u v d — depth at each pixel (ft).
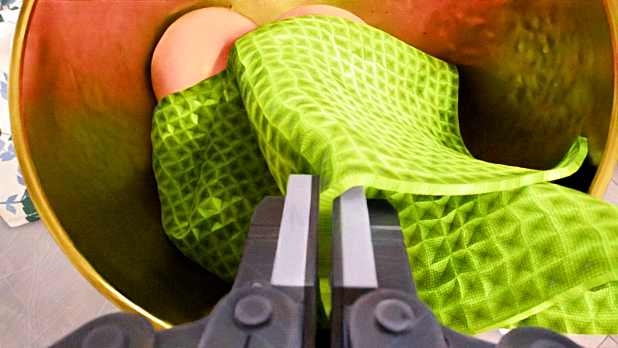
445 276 0.382
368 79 0.570
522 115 0.634
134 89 0.706
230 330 0.181
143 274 0.546
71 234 0.438
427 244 0.411
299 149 0.351
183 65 0.663
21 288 0.857
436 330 0.179
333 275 0.214
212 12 0.700
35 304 0.850
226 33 0.679
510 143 0.650
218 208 0.620
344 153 0.299
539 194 0.362
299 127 0.359
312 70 0.480
